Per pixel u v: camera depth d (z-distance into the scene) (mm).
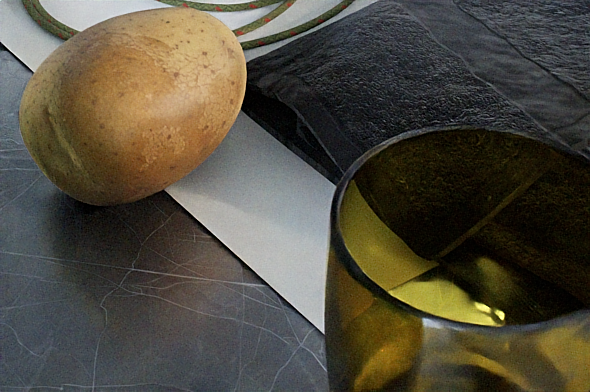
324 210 442
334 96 447
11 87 516
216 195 452
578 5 484
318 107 446
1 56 536
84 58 424
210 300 410
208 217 442
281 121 480
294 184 455
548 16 481
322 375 382
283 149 472
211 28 445
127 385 382
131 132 408
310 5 556
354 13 493
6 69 527
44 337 400
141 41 430
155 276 420
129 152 409
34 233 441
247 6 551
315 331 397
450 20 478
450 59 458
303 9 553
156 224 442
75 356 393
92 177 417
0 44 543
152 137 411
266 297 410
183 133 418
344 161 435
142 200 453
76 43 439
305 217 440
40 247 435
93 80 414
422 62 457
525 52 462
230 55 442
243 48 526
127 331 400
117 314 407
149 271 423
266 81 471
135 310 408
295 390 377
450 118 436
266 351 391
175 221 443
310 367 384
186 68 426
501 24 478
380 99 445
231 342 394
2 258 431
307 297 407
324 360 386
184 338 397
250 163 466
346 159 435
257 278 417
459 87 446
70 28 542
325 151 454
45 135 429
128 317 405
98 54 423
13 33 548
